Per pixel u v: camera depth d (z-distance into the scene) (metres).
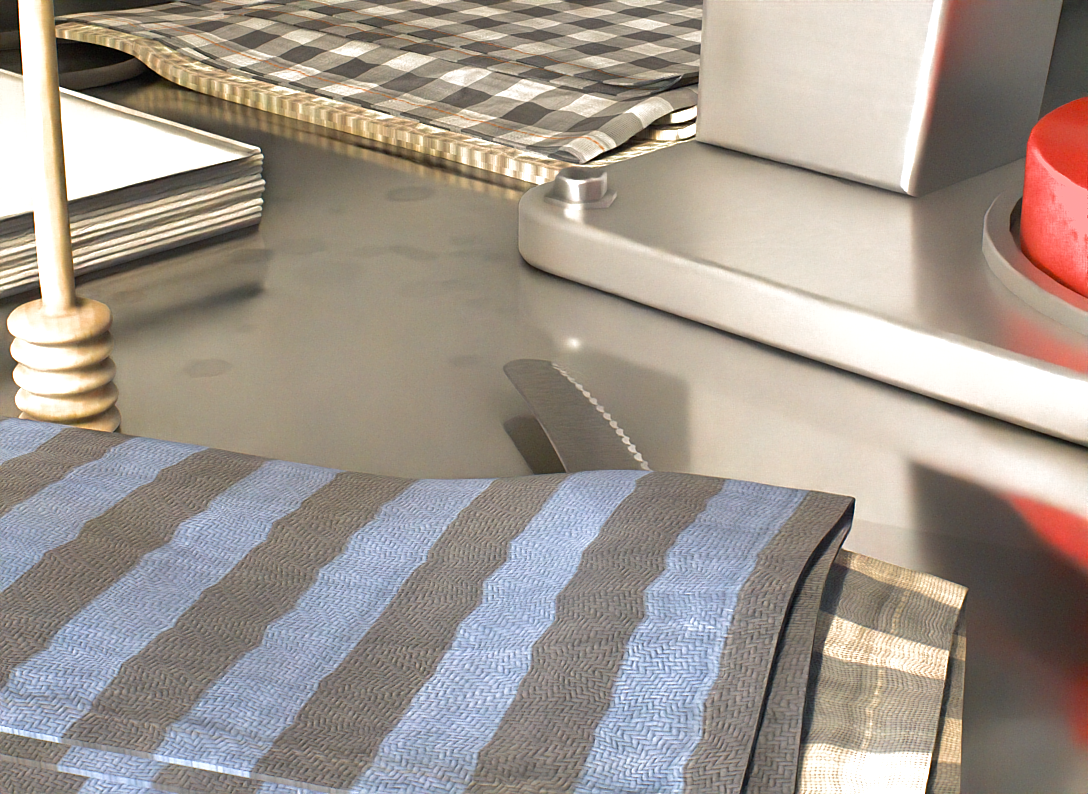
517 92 0.594
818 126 0.499
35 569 0.292
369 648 0.279
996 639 0.310
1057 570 0.333
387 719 0.258
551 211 0.472
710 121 0.522
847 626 0.282
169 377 0.408
